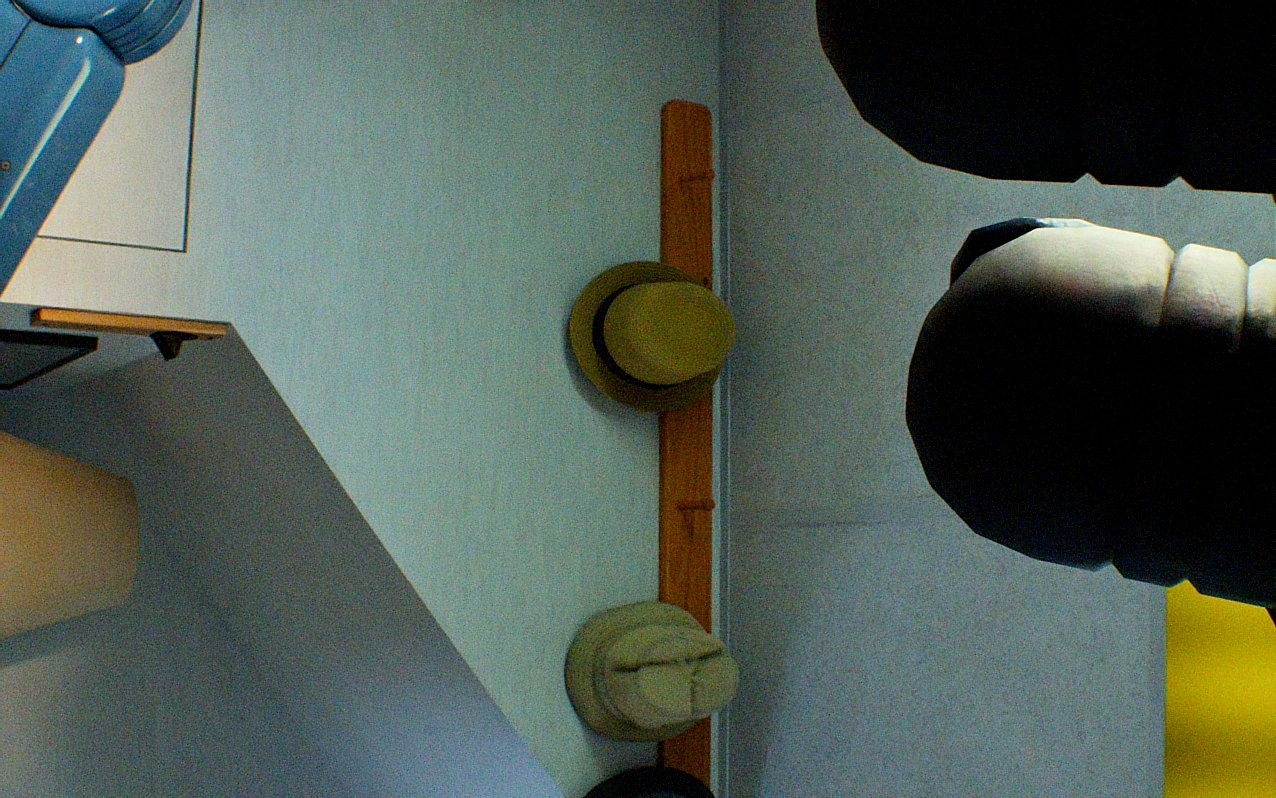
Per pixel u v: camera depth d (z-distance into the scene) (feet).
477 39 7.940
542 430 7.929
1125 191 6.344
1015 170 0.284
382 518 7.447
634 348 7.795
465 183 7.834
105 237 6.880
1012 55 0.263
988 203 6.986
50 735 9.510
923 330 0.329
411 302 7.627
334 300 7.423
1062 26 0.259
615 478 8.118
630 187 8.328
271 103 7.343
